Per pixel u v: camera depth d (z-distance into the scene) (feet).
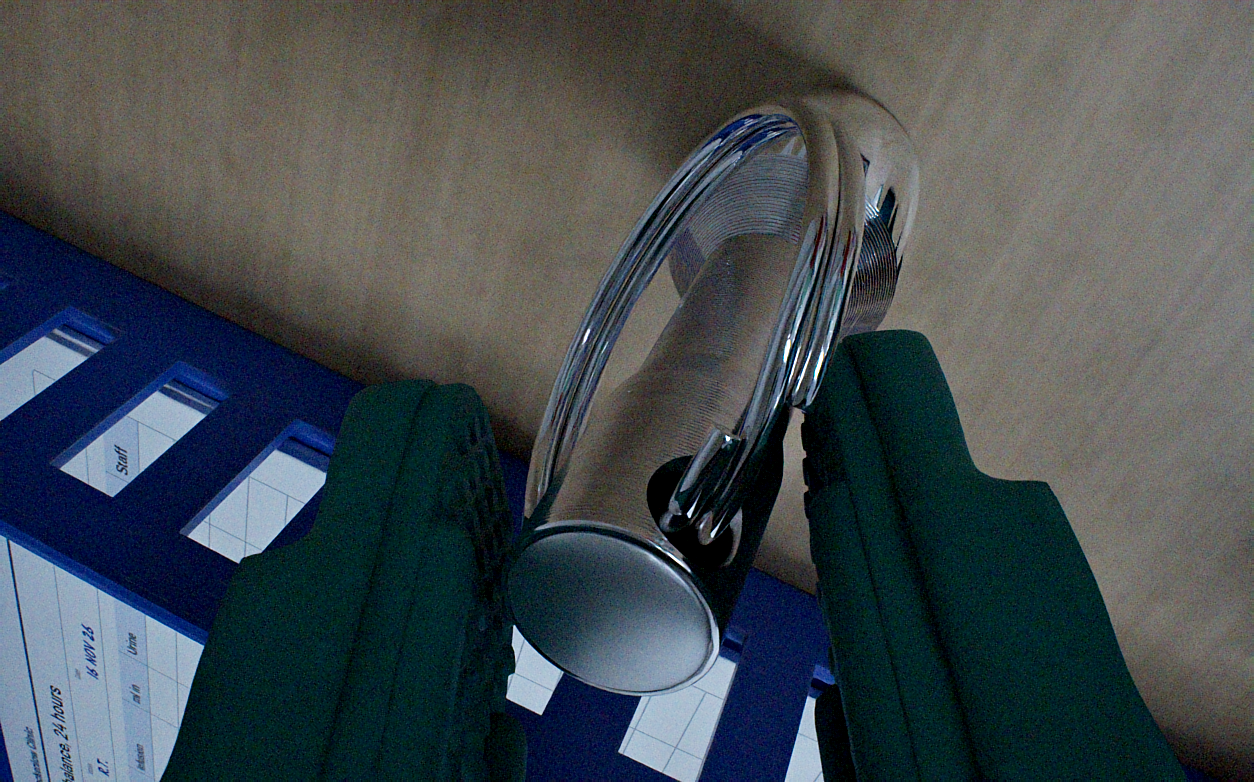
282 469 0.694
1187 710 0.601
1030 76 0.449
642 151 0.526
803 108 0.305
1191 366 0.493
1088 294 0.491
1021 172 0.472
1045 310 0.503
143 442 0.727
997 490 0.249
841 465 0.269
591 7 0.495
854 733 0.210
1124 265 0.479
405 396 0.313
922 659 0.214
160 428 0.713
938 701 0.205
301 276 0.638
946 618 0.219
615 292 0.410
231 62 0.573
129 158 0.632
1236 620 0.558
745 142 0.364
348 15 0.536
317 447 0.693
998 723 0.196
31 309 0.618
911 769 0.195
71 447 0.551
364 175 0.585
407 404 0.309
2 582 0.898
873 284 0.417
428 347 0.636
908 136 0.480
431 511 0.274
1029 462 0.549
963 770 0.192
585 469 0.287
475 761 0.282
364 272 0.621
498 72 0.527
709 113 0.505
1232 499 0.522
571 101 0.524
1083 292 0.492
